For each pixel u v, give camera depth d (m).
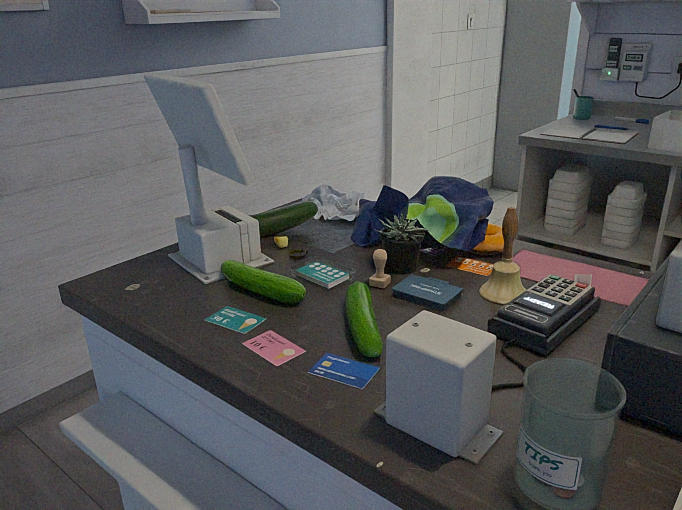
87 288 1.068
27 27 1.835
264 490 0.876
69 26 1.930
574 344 0.870
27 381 2.111
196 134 1.052
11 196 1.915
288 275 1.104
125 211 2.246
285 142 2.812
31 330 2.076
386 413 0.707
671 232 2.088
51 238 2.051
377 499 0.704
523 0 4.084
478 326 0.922
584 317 0.917
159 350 0.898
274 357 0.849
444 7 3.579
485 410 0.690
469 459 0.652
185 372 0.866
